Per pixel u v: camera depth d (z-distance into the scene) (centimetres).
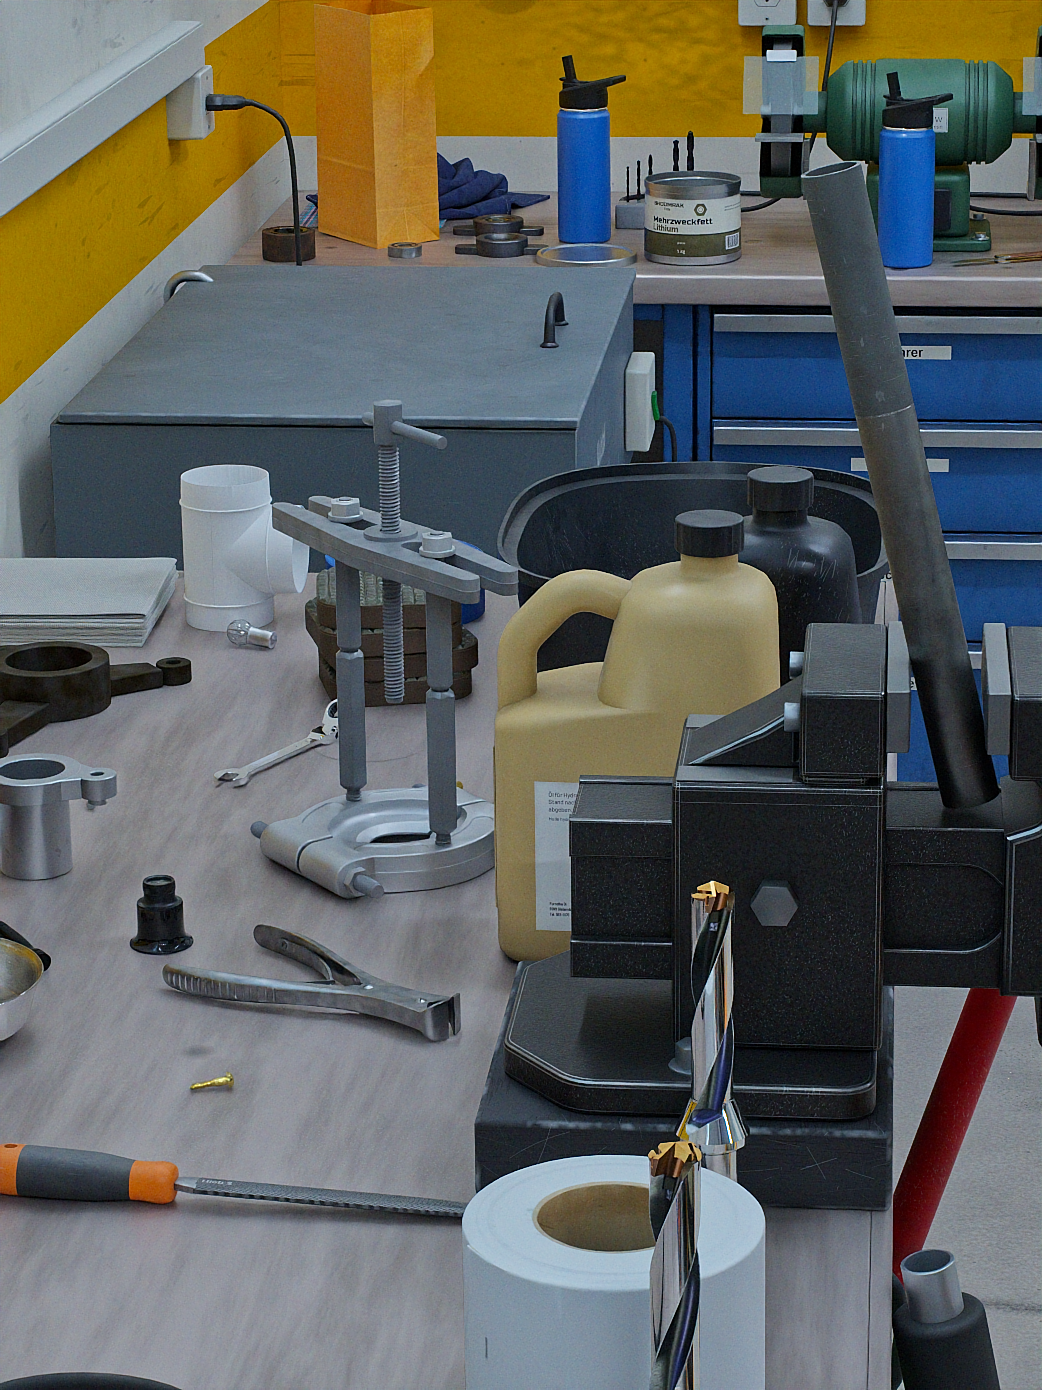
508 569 247.3
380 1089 223.8
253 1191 207.2
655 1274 166.5
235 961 244.5
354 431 371.3
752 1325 180.2
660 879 211.7
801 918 208.0
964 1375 196.4
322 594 298.1
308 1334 193.2
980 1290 385.2
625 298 427.7
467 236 501.2
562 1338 176.3
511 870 240.8
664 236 478.6
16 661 300.6
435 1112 220.4
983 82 482.5
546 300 425.8
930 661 207.5
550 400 375.8
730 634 234.6
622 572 328.3
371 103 487.0
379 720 294.4
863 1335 192.3
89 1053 229.8
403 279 439.1
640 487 327.5
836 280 201.7
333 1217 206.7
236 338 407.4
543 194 533.0
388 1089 223.8
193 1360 190.6
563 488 324.5
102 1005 237.3
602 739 236.7
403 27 486.6
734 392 482.0
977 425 479.2
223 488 315.2
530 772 238.0
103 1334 193.5
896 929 211.1
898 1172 413.4
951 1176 412.2
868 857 206.5
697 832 207.1
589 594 238.2
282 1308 196.1
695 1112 201.1
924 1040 449.8
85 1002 237.9
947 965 210.4
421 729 292.0
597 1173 187.2
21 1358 191.0
